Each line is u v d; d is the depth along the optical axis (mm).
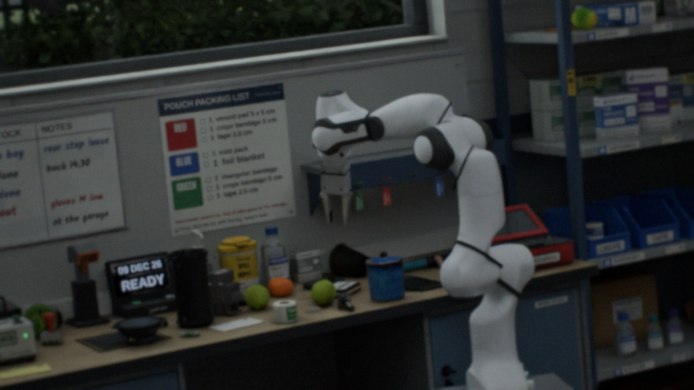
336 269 5234
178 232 5130
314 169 5213
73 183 4967
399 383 5067
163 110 5076
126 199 5052
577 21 5315
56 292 4980
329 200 4915
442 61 5491
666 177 5973
